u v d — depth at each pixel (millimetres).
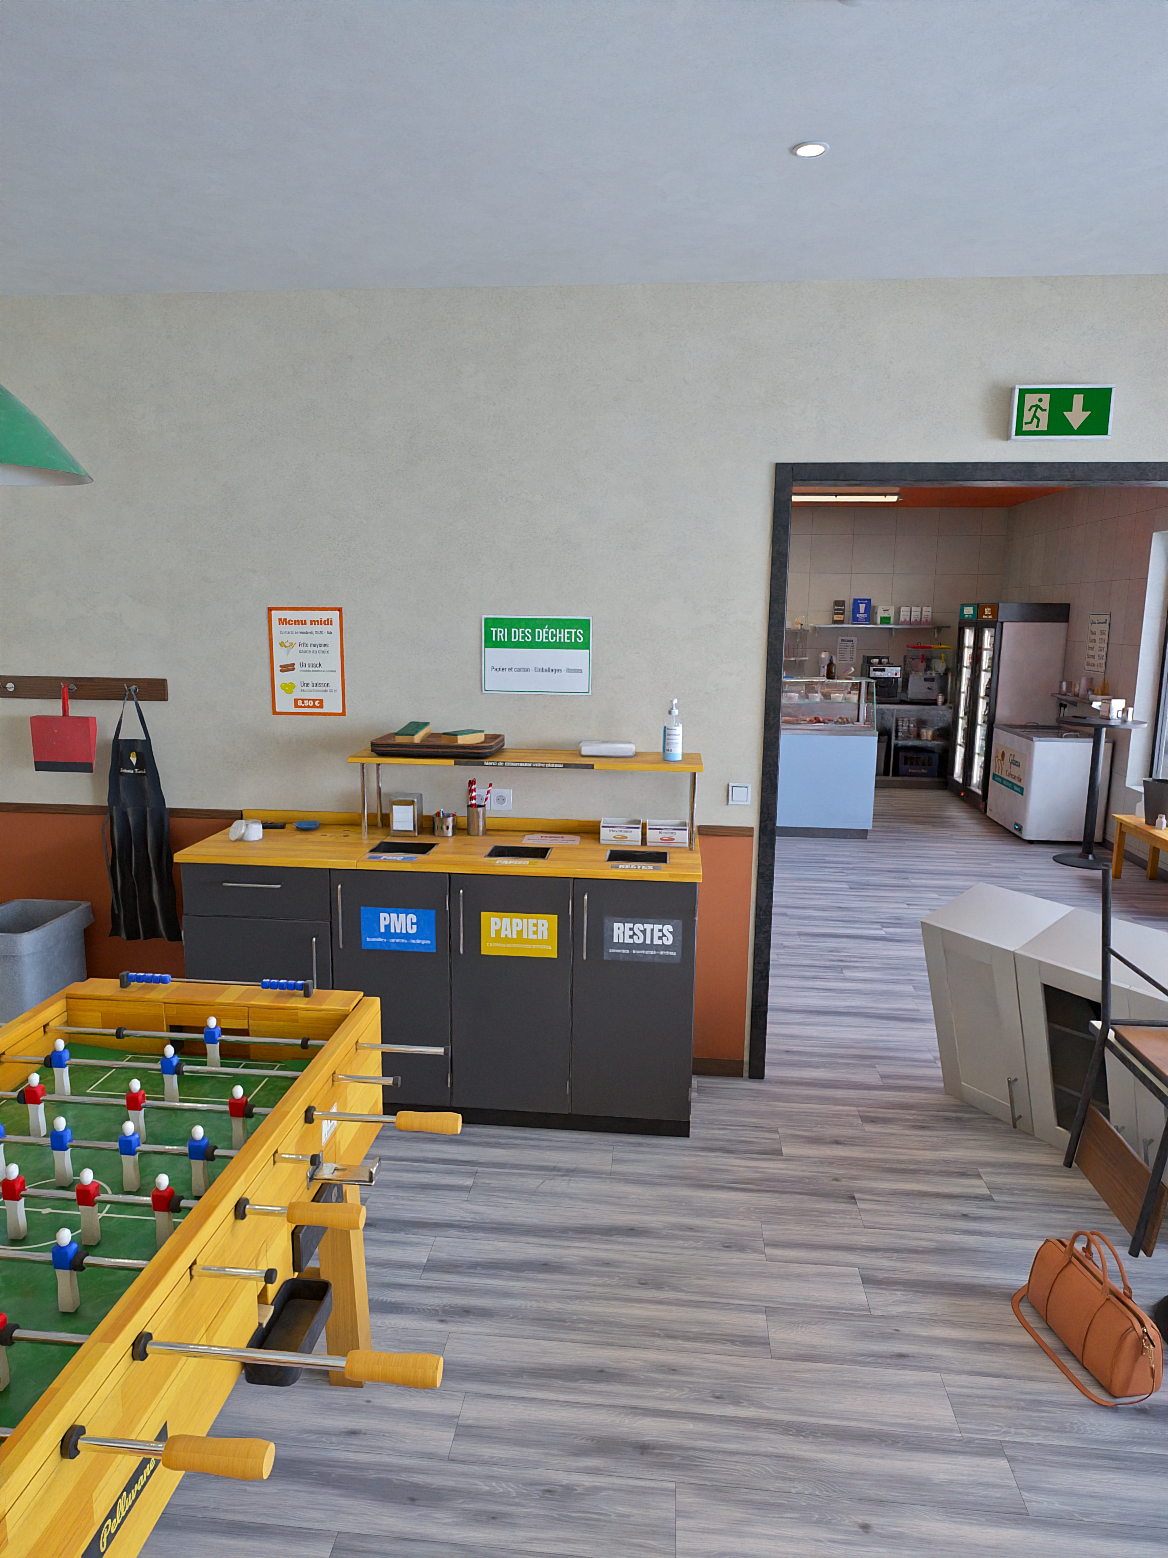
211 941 3472
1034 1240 2933
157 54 2077
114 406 3743
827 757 8006
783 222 2927
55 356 3734
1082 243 3063
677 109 2277
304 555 3767
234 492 3753
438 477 3669
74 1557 1150
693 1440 2209
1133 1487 2104
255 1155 1646
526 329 3551
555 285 3517
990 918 3506
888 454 3501
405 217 2925
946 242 3068
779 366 3488
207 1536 1967
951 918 3568
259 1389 2338
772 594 3609
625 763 3462
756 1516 2025
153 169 2624
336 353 3631
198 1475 2105
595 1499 2060
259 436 3709
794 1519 2020
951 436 3471
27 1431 1091
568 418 3588
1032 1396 2346
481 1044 3436
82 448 3782
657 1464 2146
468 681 3785
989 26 1942
